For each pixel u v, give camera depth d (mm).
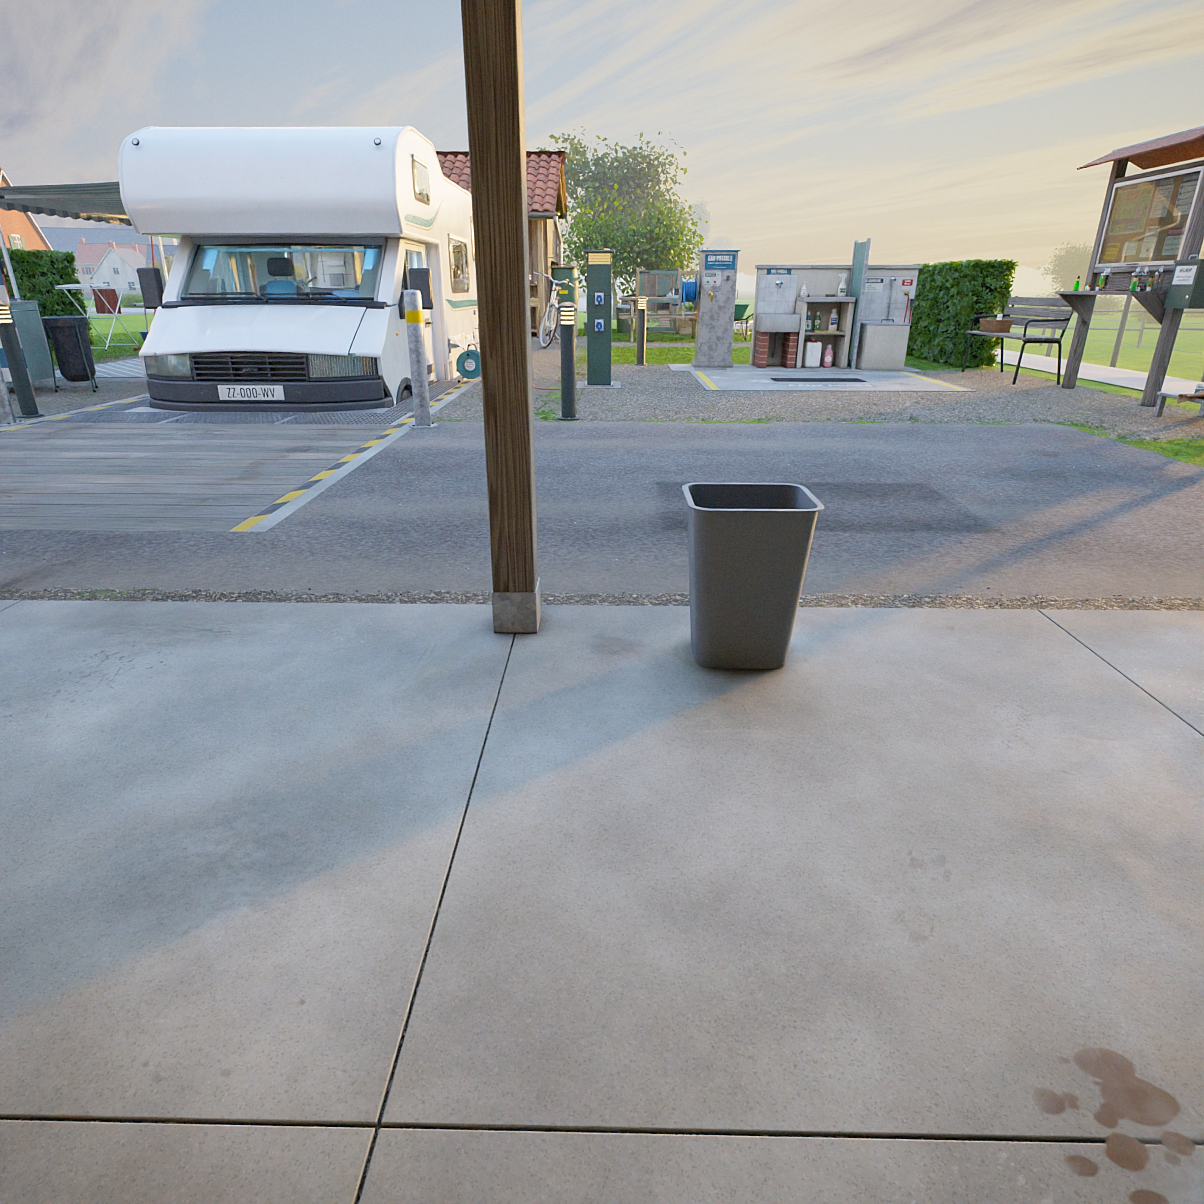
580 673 1951
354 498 3580
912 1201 825
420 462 4316
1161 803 1463
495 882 1266
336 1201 824
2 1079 950
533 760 1592
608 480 3921
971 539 3011
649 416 5863
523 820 1413
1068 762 1589
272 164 6079
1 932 1167
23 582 2559
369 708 1788
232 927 1176
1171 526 3179
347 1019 1029
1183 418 5811
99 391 7209
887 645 2107
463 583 2556
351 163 6067
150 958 1122
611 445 4787
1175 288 5949
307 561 2758
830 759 1597
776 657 1956
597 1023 1024
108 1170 853
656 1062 973
